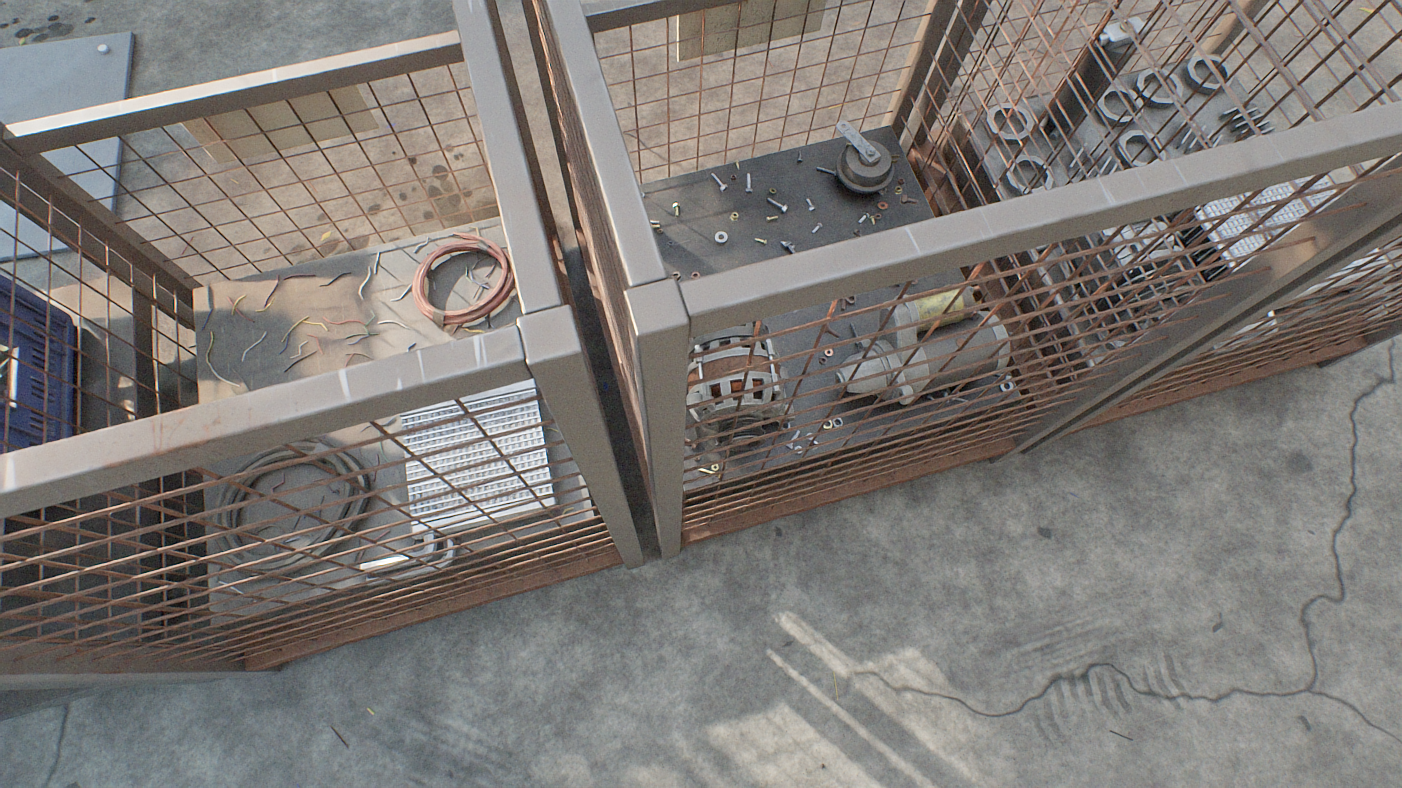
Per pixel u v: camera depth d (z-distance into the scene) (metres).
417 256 1.145
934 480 1.238
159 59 1.564
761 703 1.114
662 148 1.483
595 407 0.464
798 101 1.526
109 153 1.460
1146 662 1.135
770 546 1.198
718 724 1.103
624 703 1.113
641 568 1.185
